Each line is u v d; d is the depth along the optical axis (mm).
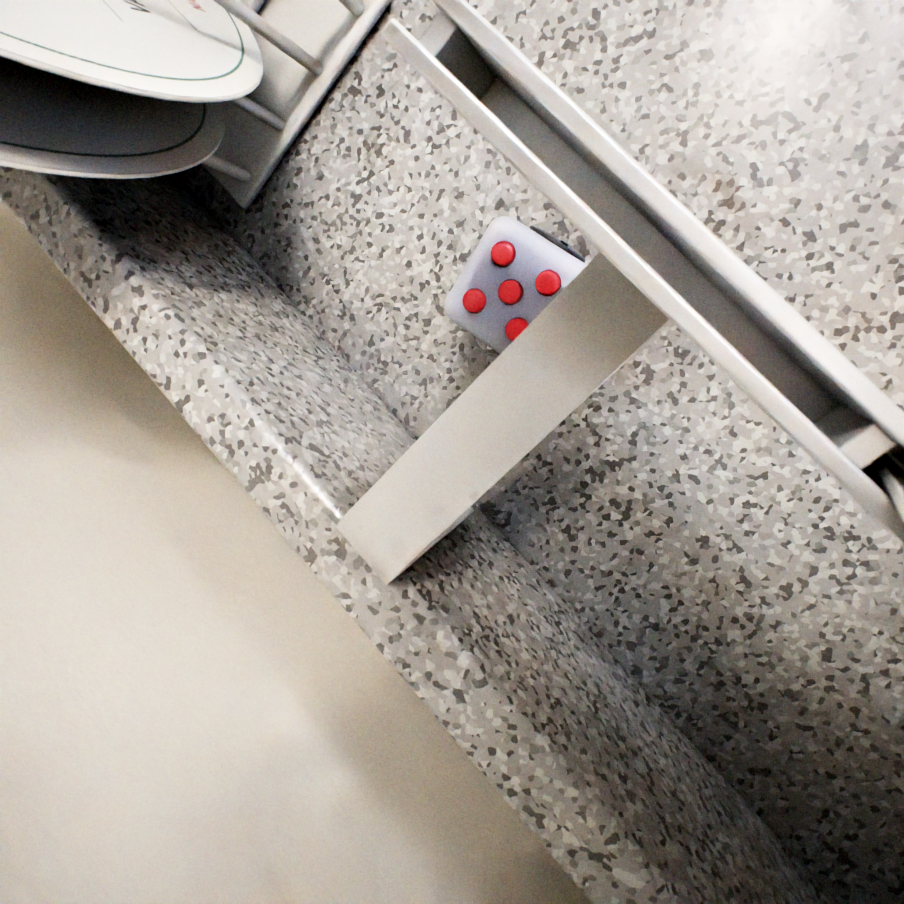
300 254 237
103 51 142
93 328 296
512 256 172
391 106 217
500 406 130
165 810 173
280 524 171
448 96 93
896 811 192
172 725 190
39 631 183
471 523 211
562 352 124
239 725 205
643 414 202
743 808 201
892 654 187
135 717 185
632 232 113
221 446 175
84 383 266
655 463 203
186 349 174
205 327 183
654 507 205
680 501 202
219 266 217
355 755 228
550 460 215
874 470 105
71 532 213
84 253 182
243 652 226
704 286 110
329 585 168
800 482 189
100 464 242
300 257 237
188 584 231
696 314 85
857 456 86
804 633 194
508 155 91
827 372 84
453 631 161
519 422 129
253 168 233
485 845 240
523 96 106
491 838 244
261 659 229
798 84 176
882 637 187
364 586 165
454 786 250
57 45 132
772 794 204
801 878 195
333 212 230
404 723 255
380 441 208
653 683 213
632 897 150
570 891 253
